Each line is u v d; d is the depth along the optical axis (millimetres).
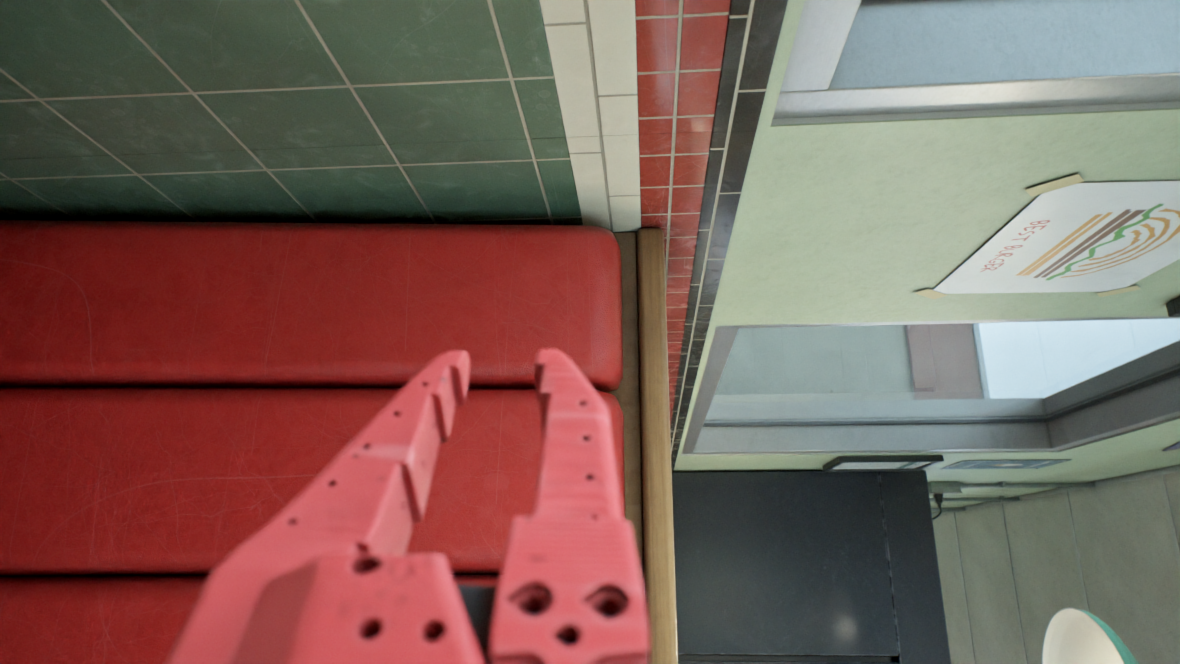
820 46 498
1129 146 607
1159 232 758
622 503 635
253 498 611
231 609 112
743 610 2471
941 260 831
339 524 130
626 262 740
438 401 161
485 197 683
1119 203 697
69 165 629
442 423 164
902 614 2434
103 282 660
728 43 482
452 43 483
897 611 2437
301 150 606
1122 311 997
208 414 629
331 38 478
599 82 522
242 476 615
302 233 678
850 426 2246
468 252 676
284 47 487
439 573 108
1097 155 620
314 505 134
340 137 588
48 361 640
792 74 526
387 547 136
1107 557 2875
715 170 635
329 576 107
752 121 566
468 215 718
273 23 465
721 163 624
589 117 562
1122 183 662
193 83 523
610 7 452
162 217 722
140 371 643
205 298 658
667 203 695
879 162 630
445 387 164
